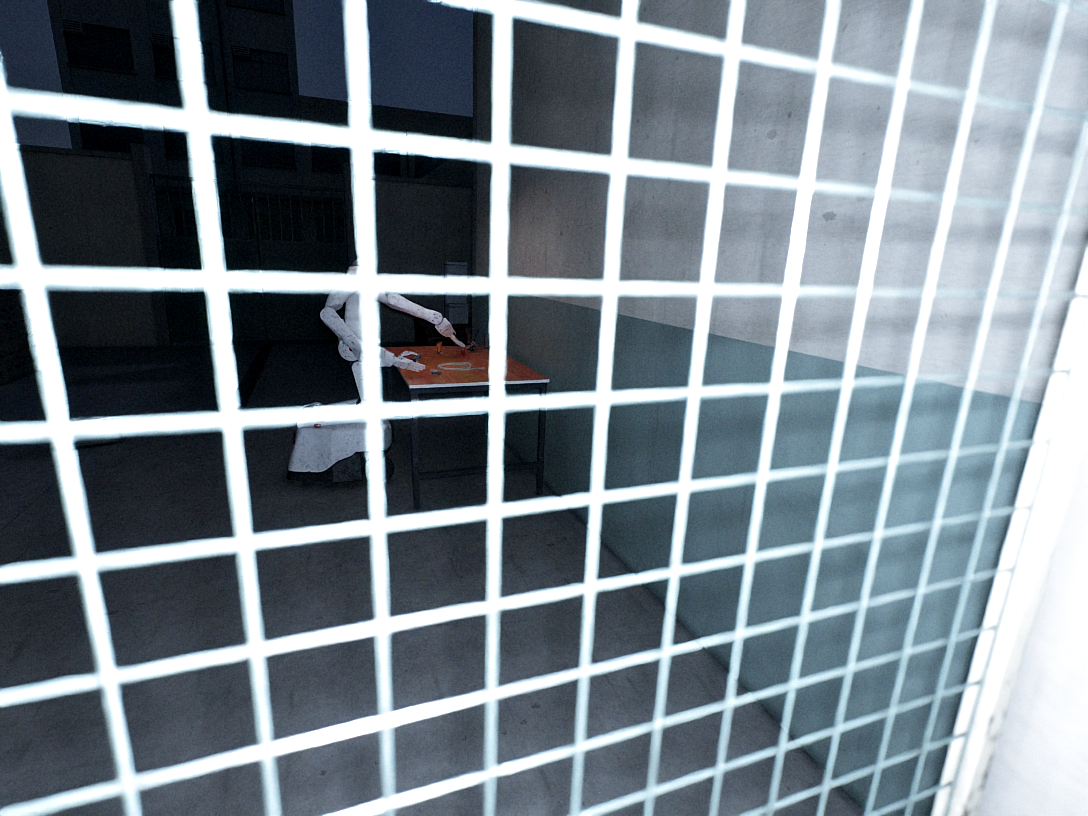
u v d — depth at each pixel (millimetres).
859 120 1458
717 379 2043
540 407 3423
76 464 3783
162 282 229
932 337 1316
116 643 2113
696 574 2234
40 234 7444
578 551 2894
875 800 1536
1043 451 483
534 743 1743
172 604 2352
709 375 2084
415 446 3206
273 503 3311
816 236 1603
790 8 1643
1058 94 1072
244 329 8642
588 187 2910
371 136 242
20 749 1665
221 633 2187
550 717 1844
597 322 2905
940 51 1264
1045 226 1102
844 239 1519
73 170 7396
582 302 3057
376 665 2046
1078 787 496
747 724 1846
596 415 2980
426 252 9205
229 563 2670
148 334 8147
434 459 4114
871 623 1513
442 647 2152
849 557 1564
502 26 245
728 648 2077
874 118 1419
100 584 2472
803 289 345
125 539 2853
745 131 1839
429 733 1766
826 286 1581
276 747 299
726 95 290
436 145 251
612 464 2844
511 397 4333
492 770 350
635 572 2691
